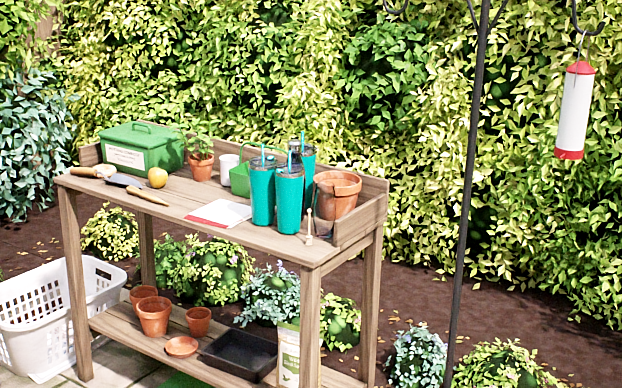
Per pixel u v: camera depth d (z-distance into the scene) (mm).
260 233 2253
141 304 2847
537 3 3140
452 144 3410
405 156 3731
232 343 2787
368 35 3595
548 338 3226
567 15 3103
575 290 3633
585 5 3021
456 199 3640
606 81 3032
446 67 3413
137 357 3116
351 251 2291
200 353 2731
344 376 2616
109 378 2977
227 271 3399
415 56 3573
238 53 3861
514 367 2752
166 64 4500
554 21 3048
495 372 2753
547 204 3213
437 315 3386
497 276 3751
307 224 2323
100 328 2872
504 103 3293
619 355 3116
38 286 3247
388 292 3574
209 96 4057
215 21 4143
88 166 2763
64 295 3358
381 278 3705
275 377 2602
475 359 2835
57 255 3864
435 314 3393
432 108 3397
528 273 3789
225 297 3417
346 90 3821
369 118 3769
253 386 2552
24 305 3341
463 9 3465
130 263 3798
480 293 3585
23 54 3944
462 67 3523
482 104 3419
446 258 3691
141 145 2609
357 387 2559
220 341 2736
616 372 3002
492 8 3488
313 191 2528
